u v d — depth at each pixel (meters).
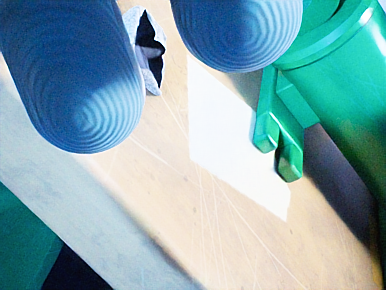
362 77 0.235
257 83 0.267
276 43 0.058
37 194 0.163
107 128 0.065
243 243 0.199
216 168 0.205
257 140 0.235
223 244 0.189
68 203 0.163
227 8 0.055
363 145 0.255
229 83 0.243
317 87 0.242
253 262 0.199
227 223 0.196
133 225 0.163
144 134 0.178
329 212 0.273
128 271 0.175
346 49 0.229
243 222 0.205
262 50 0.058
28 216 0.688
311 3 0.232
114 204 0.159
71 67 0.061
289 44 0.061
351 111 0.245
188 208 0.181
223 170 0.208
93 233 0.168
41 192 0.163
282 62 0.241
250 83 0.261
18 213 0.718
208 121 0.214
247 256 0.197
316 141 0.299
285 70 0.246
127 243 0.168
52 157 0.154
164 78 0.202
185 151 0.193
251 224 0.209
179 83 0.209
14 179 0.162
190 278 0.171
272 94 0.255
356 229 0.293
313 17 0.236
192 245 0.175
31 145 0.153
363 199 0.321
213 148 0.209
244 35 0.057
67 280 1.059
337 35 0.225
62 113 0.063
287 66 0.240
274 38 0.058
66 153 0.152
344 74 0.234
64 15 0.060
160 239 0.165
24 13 0.059
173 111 0.198
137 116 0.068
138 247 0.168
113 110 0.064
